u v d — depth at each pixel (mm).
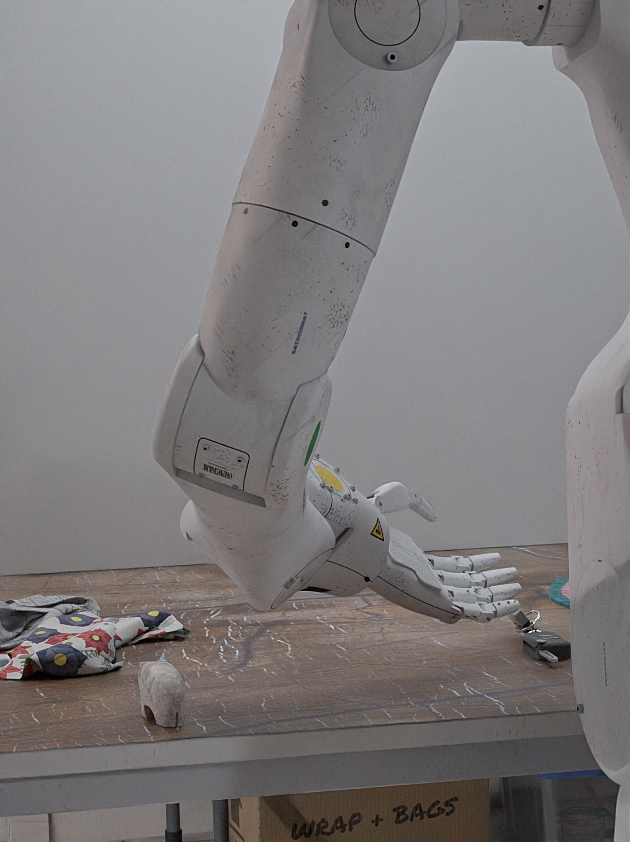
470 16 1297
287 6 2384
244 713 1634
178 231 2379
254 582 1518
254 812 3377
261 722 1602
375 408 2443
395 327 2440
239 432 1252
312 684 1736
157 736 1565
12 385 2355
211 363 1256
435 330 2450
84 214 2356
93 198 2357
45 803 1547
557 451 2492
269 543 1434
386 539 1669
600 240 2482
